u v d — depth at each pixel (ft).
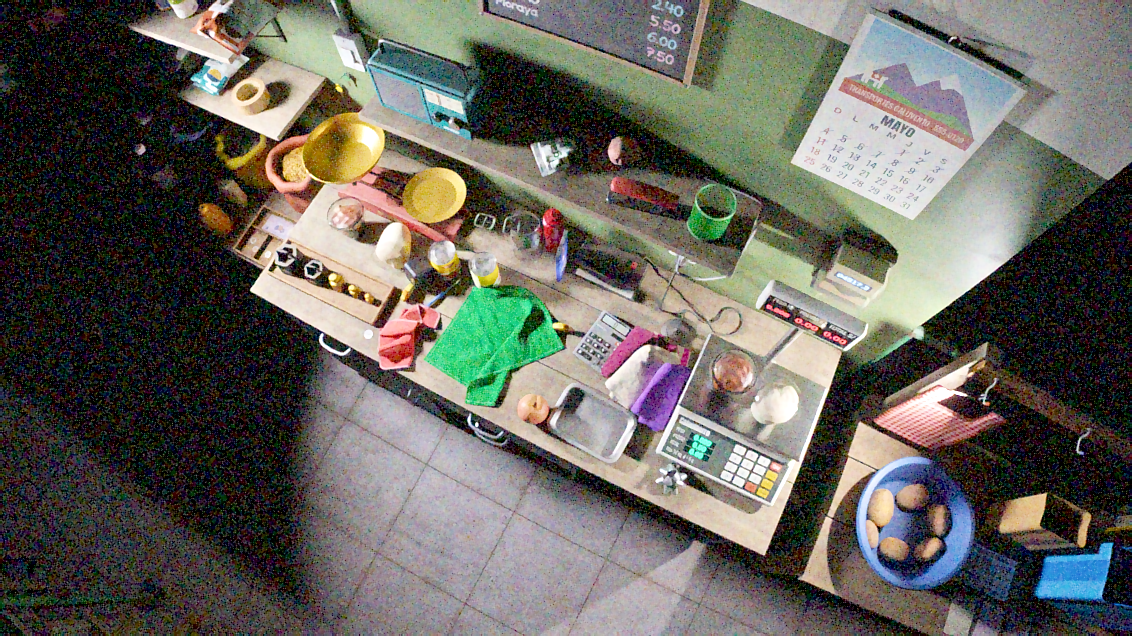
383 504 7.811
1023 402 4.068
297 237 6.013
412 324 5.549
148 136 7.277
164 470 7.938
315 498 7.833
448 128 4.357
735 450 4.976
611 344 5.540
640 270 5.555
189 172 7.284
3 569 7.323
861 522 4.861
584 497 7.834
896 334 4.843
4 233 9.425
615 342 5.546
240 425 8.179
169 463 7.975
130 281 9.000
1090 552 4.341
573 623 7.282
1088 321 8.582
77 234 9.351
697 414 4.983
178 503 7.777
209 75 5.390
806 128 3.454
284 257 5.765
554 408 5.311
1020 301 8.719
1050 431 7.970
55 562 7.402
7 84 8.012
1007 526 4.755
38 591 7.235
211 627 7.191
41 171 9.895
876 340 5.084
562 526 7.707
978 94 2.585
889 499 5.078
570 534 7.671
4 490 7.755
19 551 6.716
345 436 8.129
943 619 4.880
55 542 7.507
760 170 3.989
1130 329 8.519
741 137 3.804
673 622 7.265
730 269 4.029
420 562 7.553
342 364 8.486
